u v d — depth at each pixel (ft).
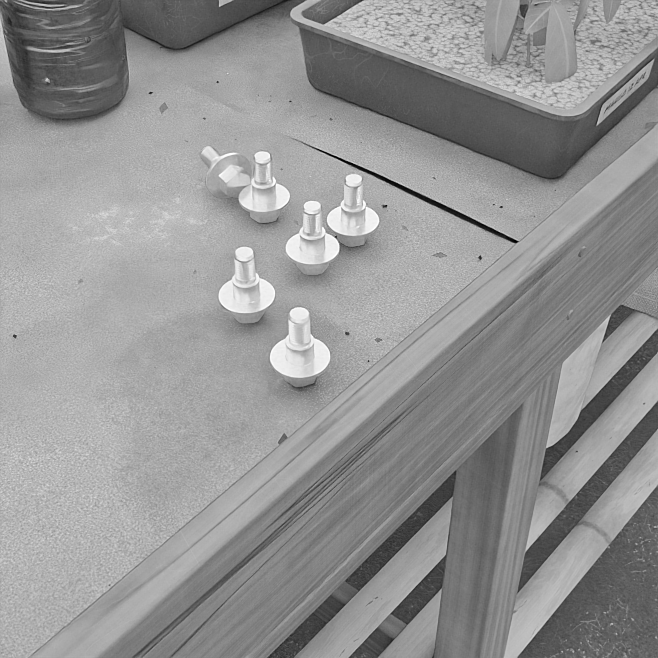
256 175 2.391
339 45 2.706
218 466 1.950
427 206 2.521
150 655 1.646
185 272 2.335
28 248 2.394
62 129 2.755
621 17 2.855
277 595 1.899
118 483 1.915
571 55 2.598
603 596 4.805
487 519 2.847
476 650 3.222
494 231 2.811
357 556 2.100
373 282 2.319
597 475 5.309
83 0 2.562
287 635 2.009
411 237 2.438
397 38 2.762
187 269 2.342
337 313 2.248
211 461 1.958
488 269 2.154
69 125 2.768
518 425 2.574
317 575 1.993
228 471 1.942
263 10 3.230
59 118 2.747
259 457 1.966
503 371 2.266
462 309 2.068
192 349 2.171
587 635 4.663
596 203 2.315
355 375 2.109
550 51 2.564
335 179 2.594
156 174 2.600
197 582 1.658
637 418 4.280
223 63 2.997
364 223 2.379
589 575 4.886
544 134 2.479
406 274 2.339
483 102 2.532
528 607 3.625
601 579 4.870
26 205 2.516
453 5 2.897
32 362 2.145
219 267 2.351
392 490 2.089
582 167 2.627
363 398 1.899
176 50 3.044
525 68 2.654
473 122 2.591
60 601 1.731
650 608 4.759
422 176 2.582
